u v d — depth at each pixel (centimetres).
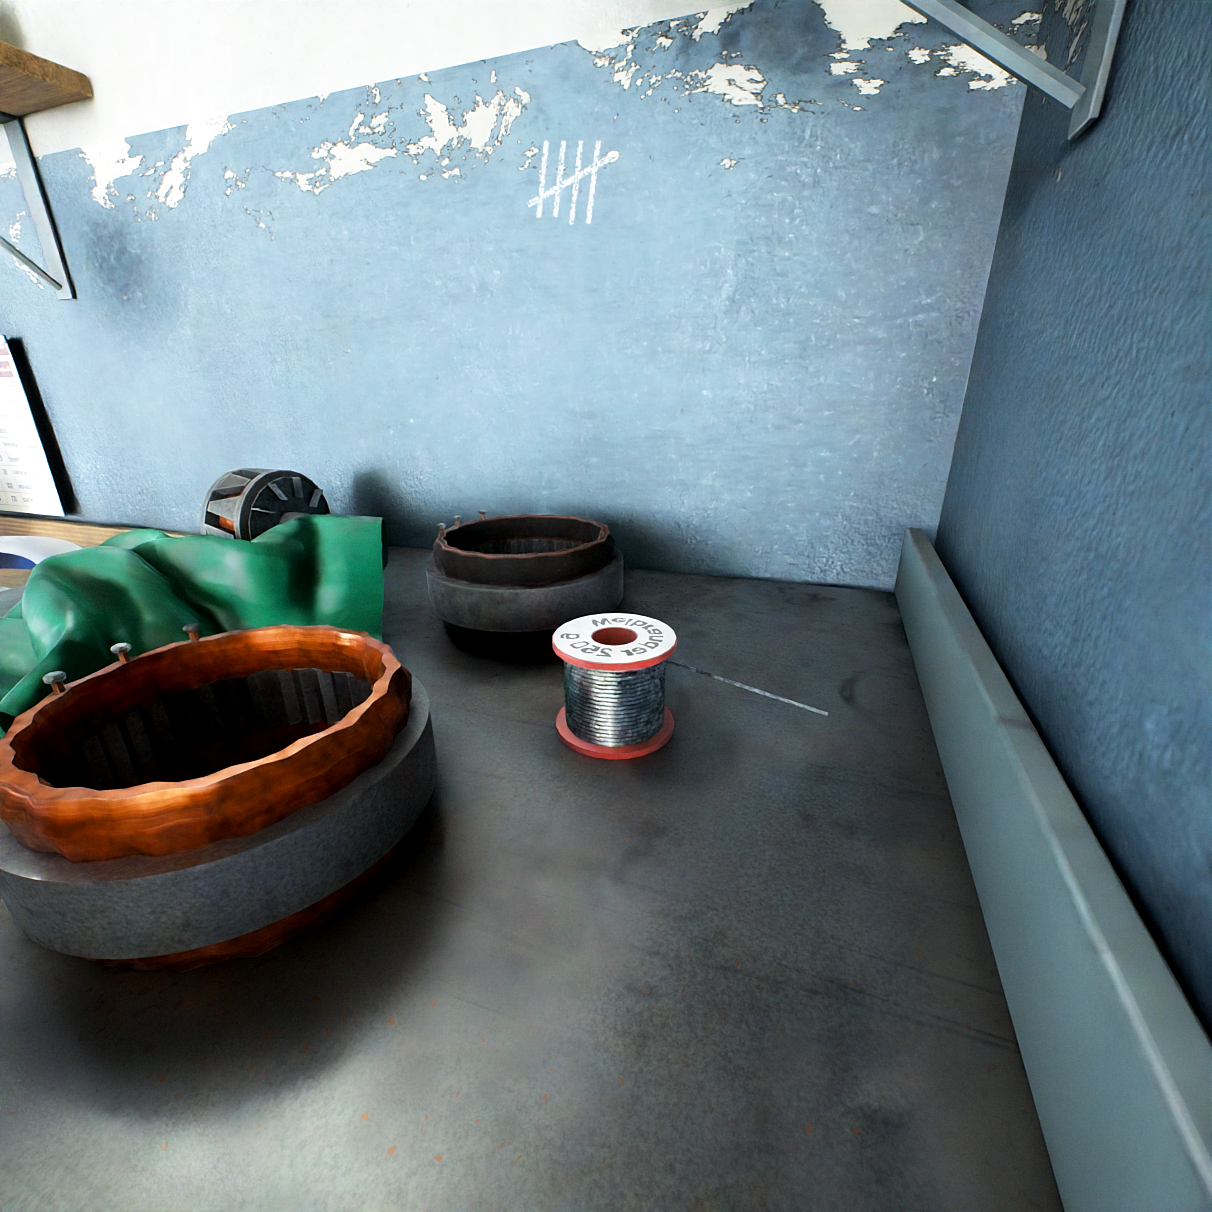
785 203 39.9
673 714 28.9
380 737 18.2
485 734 27.5
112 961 16.2
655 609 41.9
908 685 31.2
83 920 14.7
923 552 36.4
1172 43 18.0
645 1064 14.2
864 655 34.5
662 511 50.4
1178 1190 8.6
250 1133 13.1
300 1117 13.3
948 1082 13.8
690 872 19.7
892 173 37.4
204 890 14.9
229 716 24.5
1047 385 25.0
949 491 41.3
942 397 40.7
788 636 37.2
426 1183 12.2
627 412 48.5
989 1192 11.9
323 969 16.7
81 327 65.9
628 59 40.0
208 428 64.7
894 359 40.9
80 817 14.5
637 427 48.6
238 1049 14.7
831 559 47.1
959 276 38.1
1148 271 17.8
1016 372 29.4
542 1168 12.4
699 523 49.7
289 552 33.6
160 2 49.7
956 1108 13.3
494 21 41.9
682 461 48.3
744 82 38.3
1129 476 17.4
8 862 14.9
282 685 24.7
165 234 57.7
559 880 19.5
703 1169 12.3
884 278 39.5
